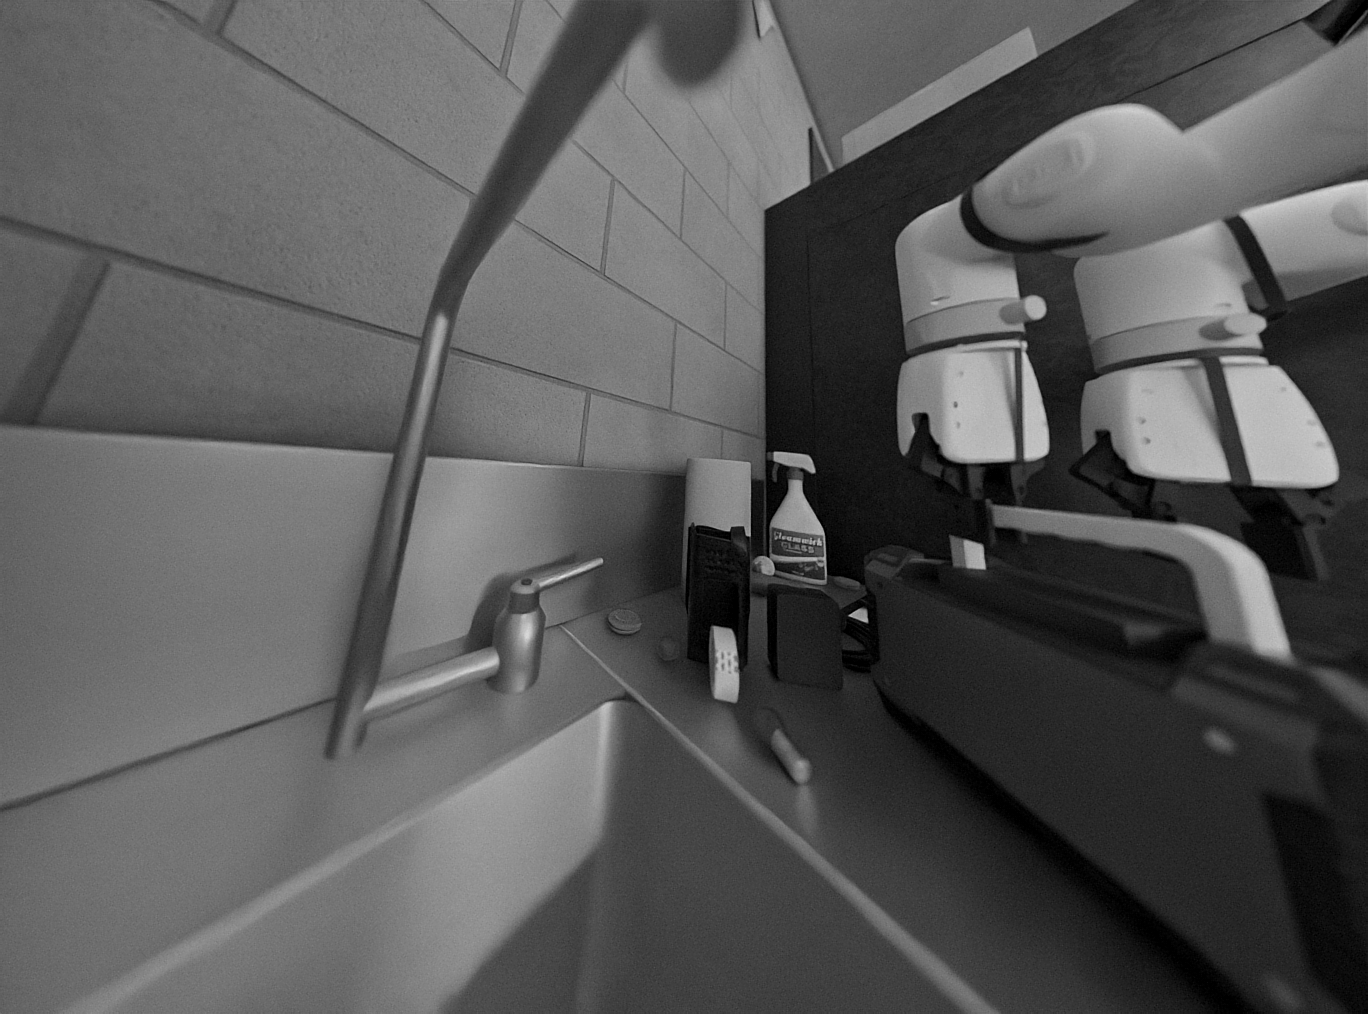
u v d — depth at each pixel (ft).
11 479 0.539
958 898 0.509
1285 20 1.472
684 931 0.666
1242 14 1.556
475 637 1.021
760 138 3.573
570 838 0.749
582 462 1.462
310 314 0.866
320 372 0.870
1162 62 1.705
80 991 0.358
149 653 0.616
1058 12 4.192
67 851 0.471
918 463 0.878
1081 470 0.930
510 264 1.295
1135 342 0.910
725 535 1.274
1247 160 0.646
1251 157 0.642
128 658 0.600
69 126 0.642
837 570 2.335
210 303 0.748
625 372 1.714
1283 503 0.769
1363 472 1.186
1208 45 1.610
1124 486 0.883
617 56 0.342
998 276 0.830
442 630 0.959
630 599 1.505
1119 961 0.454
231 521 0.699
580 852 0.763
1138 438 0.868
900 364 2.296
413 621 0.911
